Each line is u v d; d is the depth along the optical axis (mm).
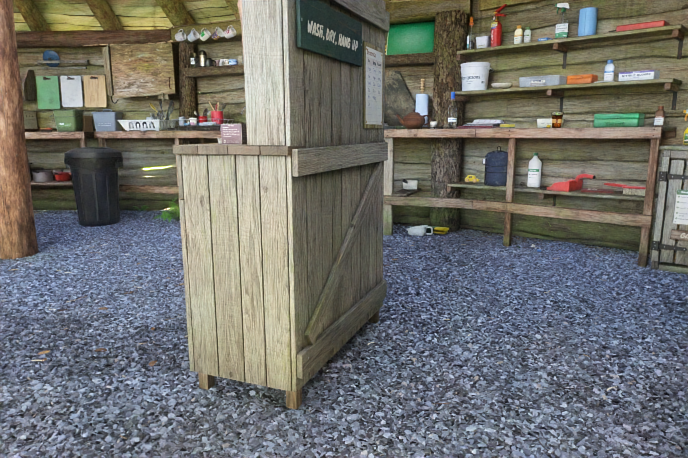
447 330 2358
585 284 3040
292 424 1604
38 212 5904
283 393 1795
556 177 4131
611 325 2396
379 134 2254
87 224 4987
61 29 5775
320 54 1644
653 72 3401
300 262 1620
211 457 1469
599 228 3960
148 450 1488
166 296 2864
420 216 4959
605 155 3858
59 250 4013
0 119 3553
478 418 1637
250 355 1699
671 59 3507
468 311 2595
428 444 1501
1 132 3569
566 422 1604
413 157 4873
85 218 4975
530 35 3962
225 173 1611
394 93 4780
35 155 5912
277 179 1545
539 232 4280
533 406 1704
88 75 5671
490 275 3230
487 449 1471
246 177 1585
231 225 1637
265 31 1475
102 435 1560
